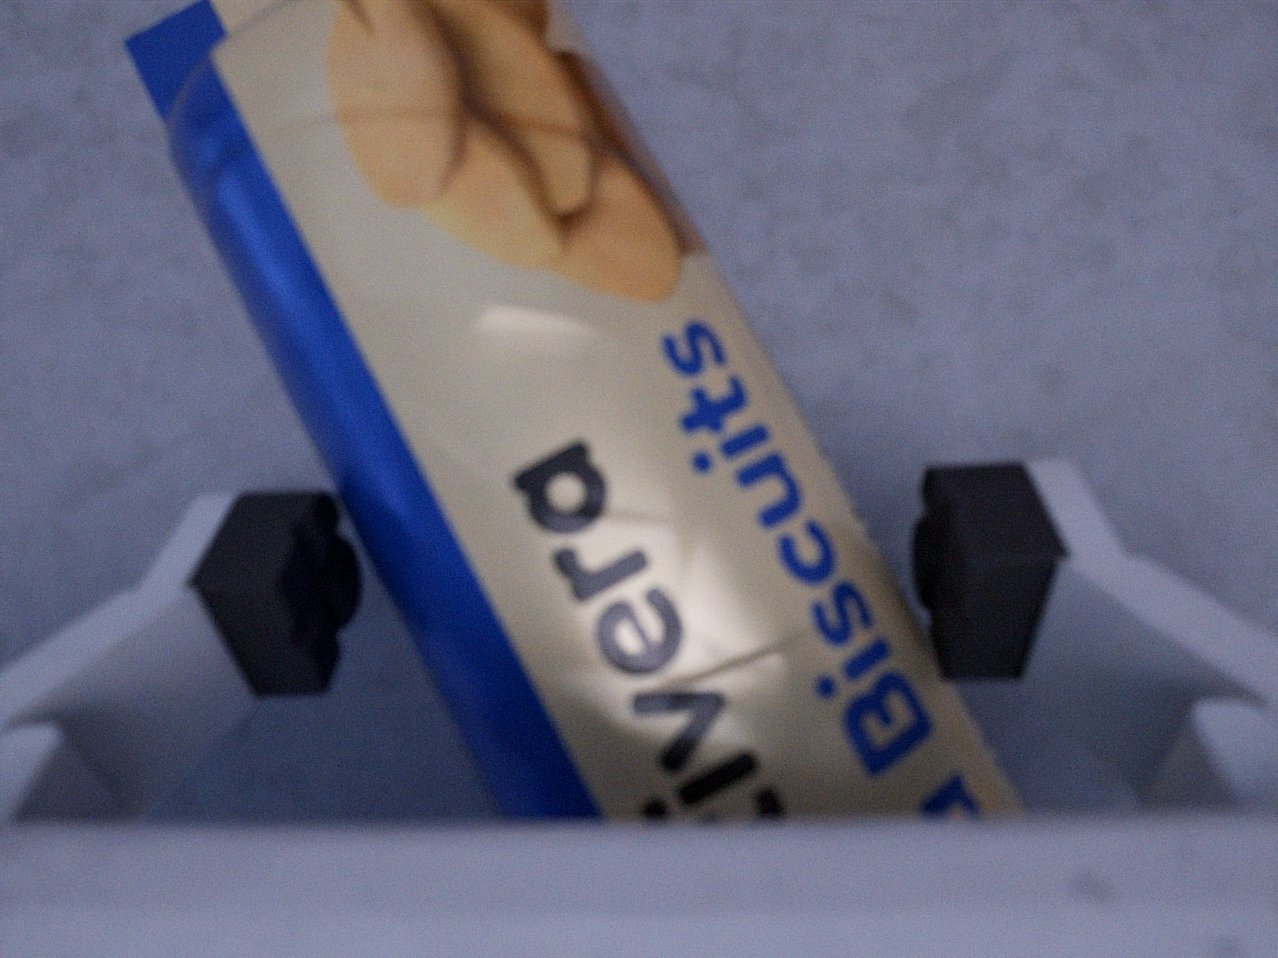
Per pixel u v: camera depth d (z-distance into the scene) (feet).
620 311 0.294
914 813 0.278
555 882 0.169
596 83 0.329
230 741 0.470
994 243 0.486
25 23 0.513
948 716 0.298
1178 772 0.220
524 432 0.286
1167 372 0.477
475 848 0.177
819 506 0.303
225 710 0.308
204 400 0.488
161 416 0.488
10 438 0.489
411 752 0.467
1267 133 0.489
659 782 0.276
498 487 0.286
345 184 0.296
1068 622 0.268
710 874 0.168
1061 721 0.287
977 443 0.476
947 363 0.480
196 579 0.287
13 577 0.481
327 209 0.297
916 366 0.481
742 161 0.494
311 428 0.321
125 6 0.512
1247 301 0.480
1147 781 0.261
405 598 0.309
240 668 0.310
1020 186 0.489
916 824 0.176
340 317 0.297
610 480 0.285
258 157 0.304
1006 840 0.169
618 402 0.288
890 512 0.474
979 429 0.477
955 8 0.500
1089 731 0.276
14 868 0.179
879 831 0.174
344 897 0.169
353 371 0.298
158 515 0.483
